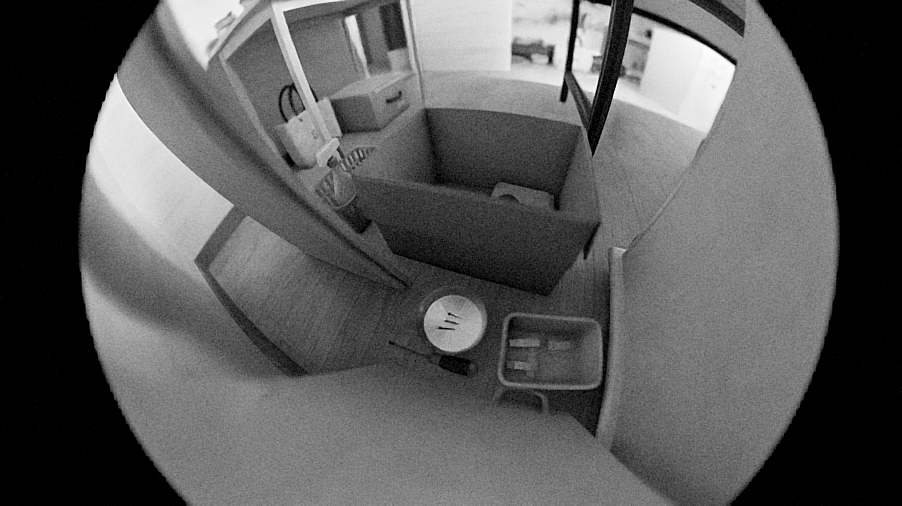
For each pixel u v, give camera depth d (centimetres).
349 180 58.4
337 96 94.7
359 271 45.3
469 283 51.5
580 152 41.3
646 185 68.3
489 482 10.8
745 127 9.6
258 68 58.6
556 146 49.6
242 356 25.3
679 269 22.5
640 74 243.4
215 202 61.0
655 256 29.6
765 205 8.1
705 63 75.3
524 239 32.1
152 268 17.3
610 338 34.0
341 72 107.1
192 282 34.2
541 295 48.0
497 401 31.9
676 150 86.2
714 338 12.7
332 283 53.8
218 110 8.7
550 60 210.9
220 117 9.3
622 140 89.4
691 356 15.3
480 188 70.2
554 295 47.6
